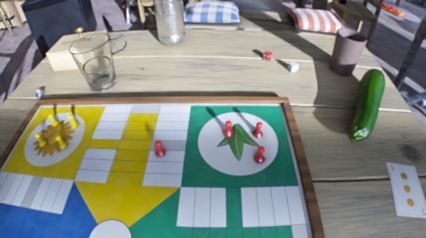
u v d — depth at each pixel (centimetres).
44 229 23.8
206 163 31.3
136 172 30.3
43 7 172.2
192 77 46.6
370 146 33.7
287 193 28.0
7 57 221.8
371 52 208.2
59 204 26.4
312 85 44.6
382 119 37.8
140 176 29.9
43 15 176.8
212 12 133.9
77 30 50.0
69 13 185.9
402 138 34.5
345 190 28.7
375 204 26.8
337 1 181.1
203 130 35.5
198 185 29.0
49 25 185.1
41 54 199.8
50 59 48.2
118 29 244.6
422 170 29.7
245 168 30.7
